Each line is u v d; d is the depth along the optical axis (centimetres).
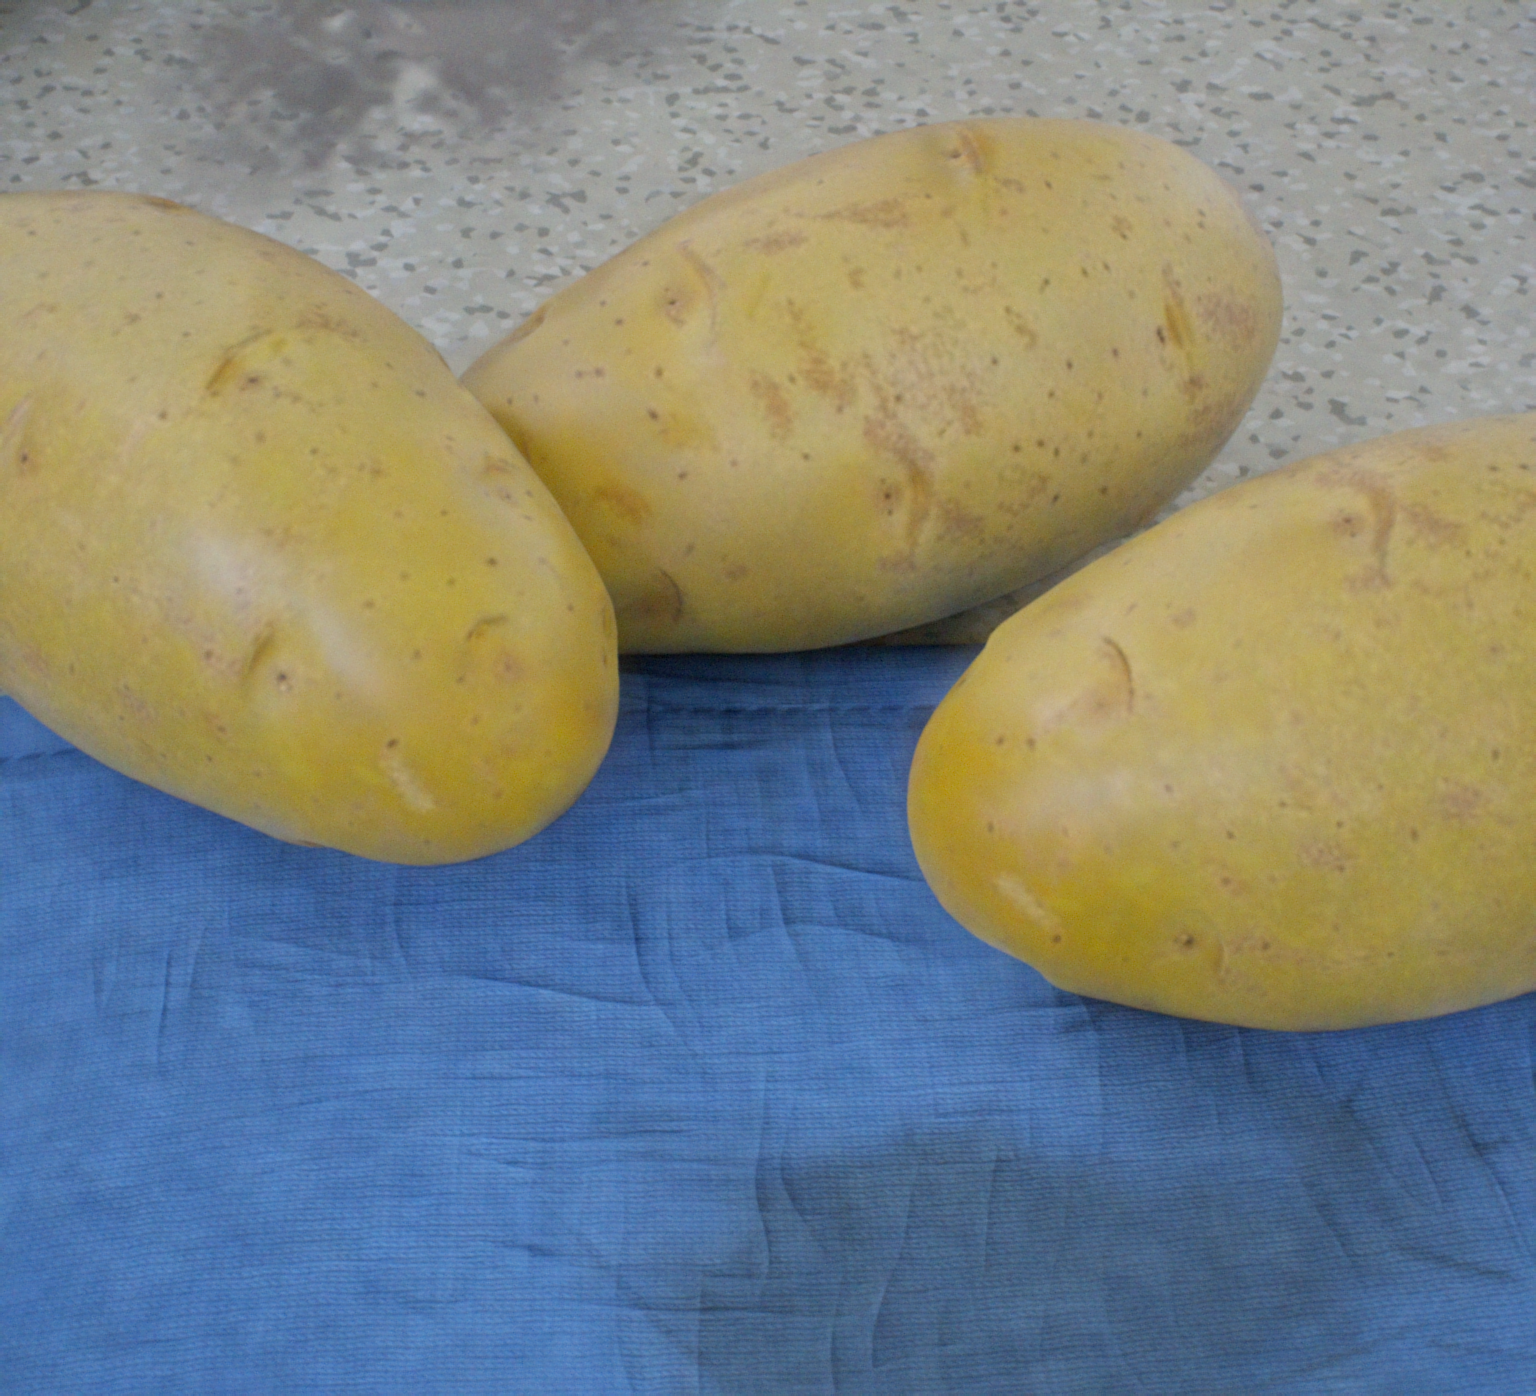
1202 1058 40.5
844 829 43.5
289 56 59.2
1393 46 59.8
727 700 45.4
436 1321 37.3
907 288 42.7
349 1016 41.0
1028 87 58.7
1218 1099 39.9
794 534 42.9
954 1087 40.1
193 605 38.7
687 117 57.8
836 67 59.2
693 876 42.9
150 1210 38.6
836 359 42.5
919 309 42.6
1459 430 39.0
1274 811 37.2
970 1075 40.2
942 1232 38.3
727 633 44.1
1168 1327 37.3
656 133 57.4
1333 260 54.4
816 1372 36.8
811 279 42.8
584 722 39.4
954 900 39.1
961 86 58.7
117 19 60.4
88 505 39.0
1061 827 37.9
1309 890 37.5
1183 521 39.1
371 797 39.1
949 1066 40.3
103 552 39.0
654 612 43.7
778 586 43.4
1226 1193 38.8
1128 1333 37.2
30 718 45.1
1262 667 37.3
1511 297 53.6
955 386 42.6
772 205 43.7
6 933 42.0
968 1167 39.1
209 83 58.7
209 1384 36.6
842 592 43.6
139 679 39.3
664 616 43.7
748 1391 36.6
